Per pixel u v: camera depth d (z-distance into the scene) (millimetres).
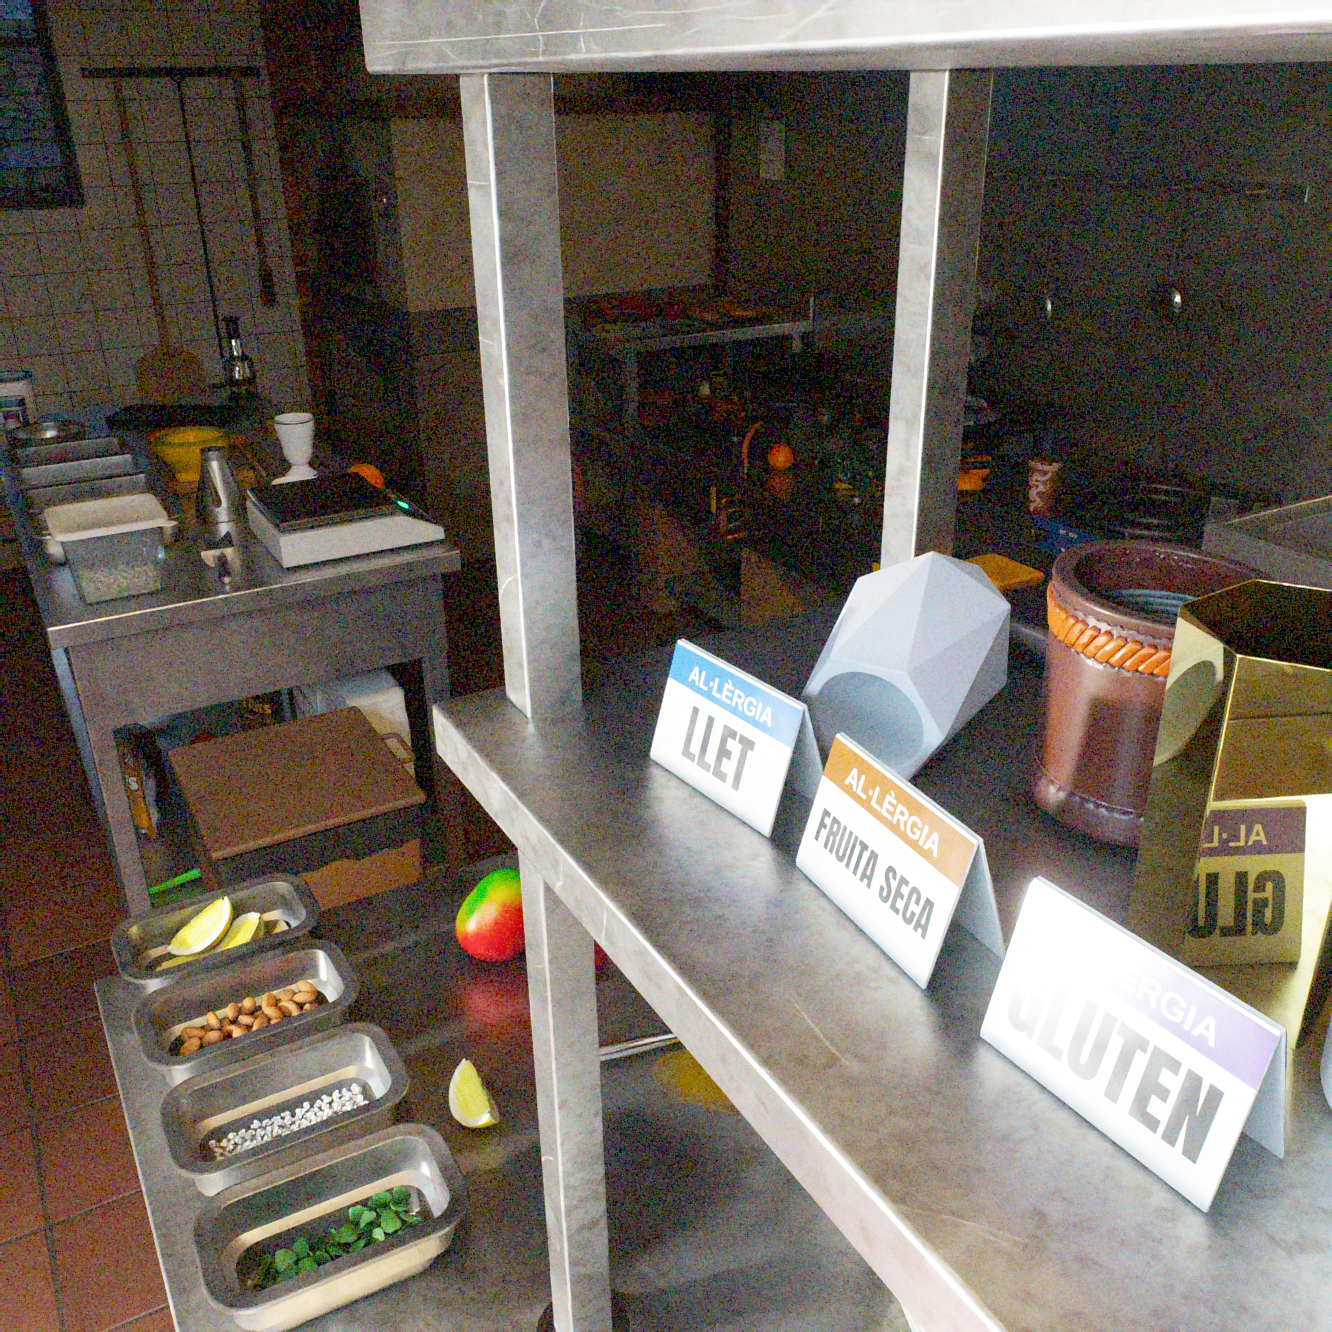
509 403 553
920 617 550
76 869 2932
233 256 5174
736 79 4465
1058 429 3508
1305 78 2683
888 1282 356
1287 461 2916
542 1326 833
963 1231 341
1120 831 501
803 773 539
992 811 536
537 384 556
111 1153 2147
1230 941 398
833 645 551
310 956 1109
